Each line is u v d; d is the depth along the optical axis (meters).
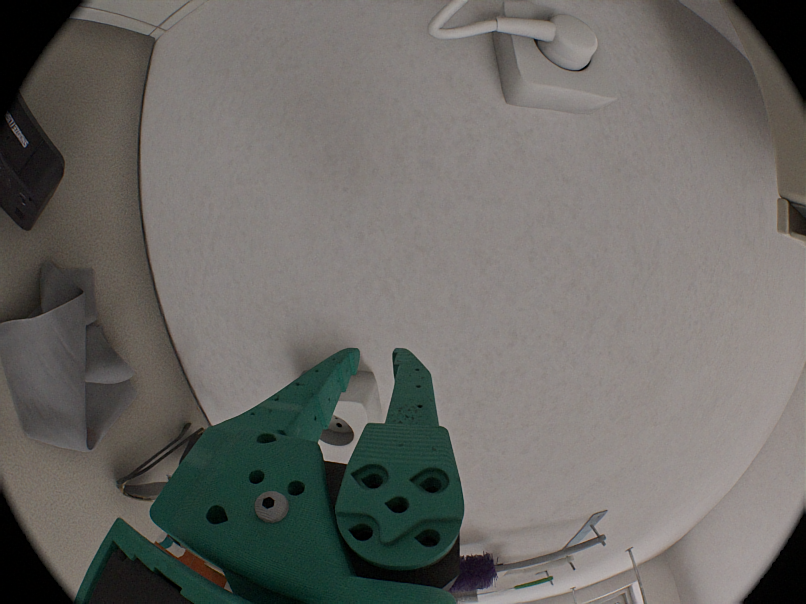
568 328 0.198
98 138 0.103
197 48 0.127
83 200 0.108
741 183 0.113
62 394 0.077
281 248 0.197
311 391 0.082
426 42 0.132
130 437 0.157
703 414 0.220
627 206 0.157
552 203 0.166
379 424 0.055
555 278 0.185
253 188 0.181
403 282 0.198
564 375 0.213
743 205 0.121
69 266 0.104
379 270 0.196
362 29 0.129
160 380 0.218
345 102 0.154
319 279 0.203
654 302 0.180
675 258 0.163
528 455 0.252
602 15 0.092
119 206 0.157
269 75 0.146
